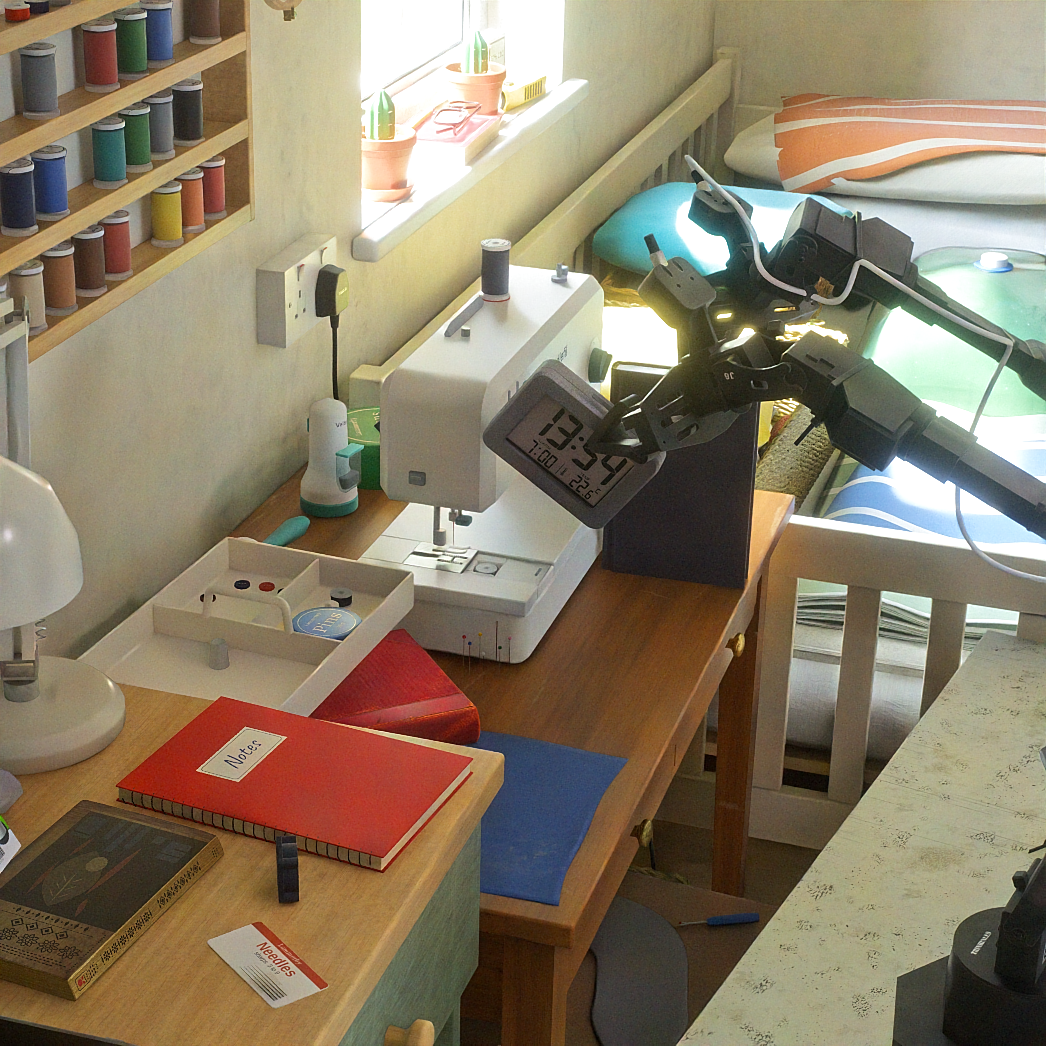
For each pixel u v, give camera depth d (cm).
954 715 228.4
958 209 389.5
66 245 186.2
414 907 144.7
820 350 166.5
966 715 228.4
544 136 332.6
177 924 140.4
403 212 270.6
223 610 197.2
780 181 389.9
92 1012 131.9
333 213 254.2
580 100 336.2
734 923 219.5
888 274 194.6
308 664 188.2
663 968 211.4
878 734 261.7
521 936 170.6
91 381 202.3
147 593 220.7
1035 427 309.3
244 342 234.9
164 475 220.5
